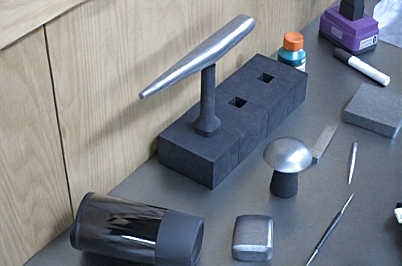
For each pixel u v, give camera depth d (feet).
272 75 4.075
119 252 3.100
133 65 3.341
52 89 2.934
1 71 2.618
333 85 4.341
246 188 3.624
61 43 2.845
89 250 3.155
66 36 2.853
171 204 3.530
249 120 3.747
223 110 3.813
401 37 4.795
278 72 4.100
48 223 3.265
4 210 2.955
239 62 4.270
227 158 3.607
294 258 3.259
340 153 3.842
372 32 4.563
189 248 3.021
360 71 4.452
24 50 2.679
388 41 4.750
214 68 3.414
